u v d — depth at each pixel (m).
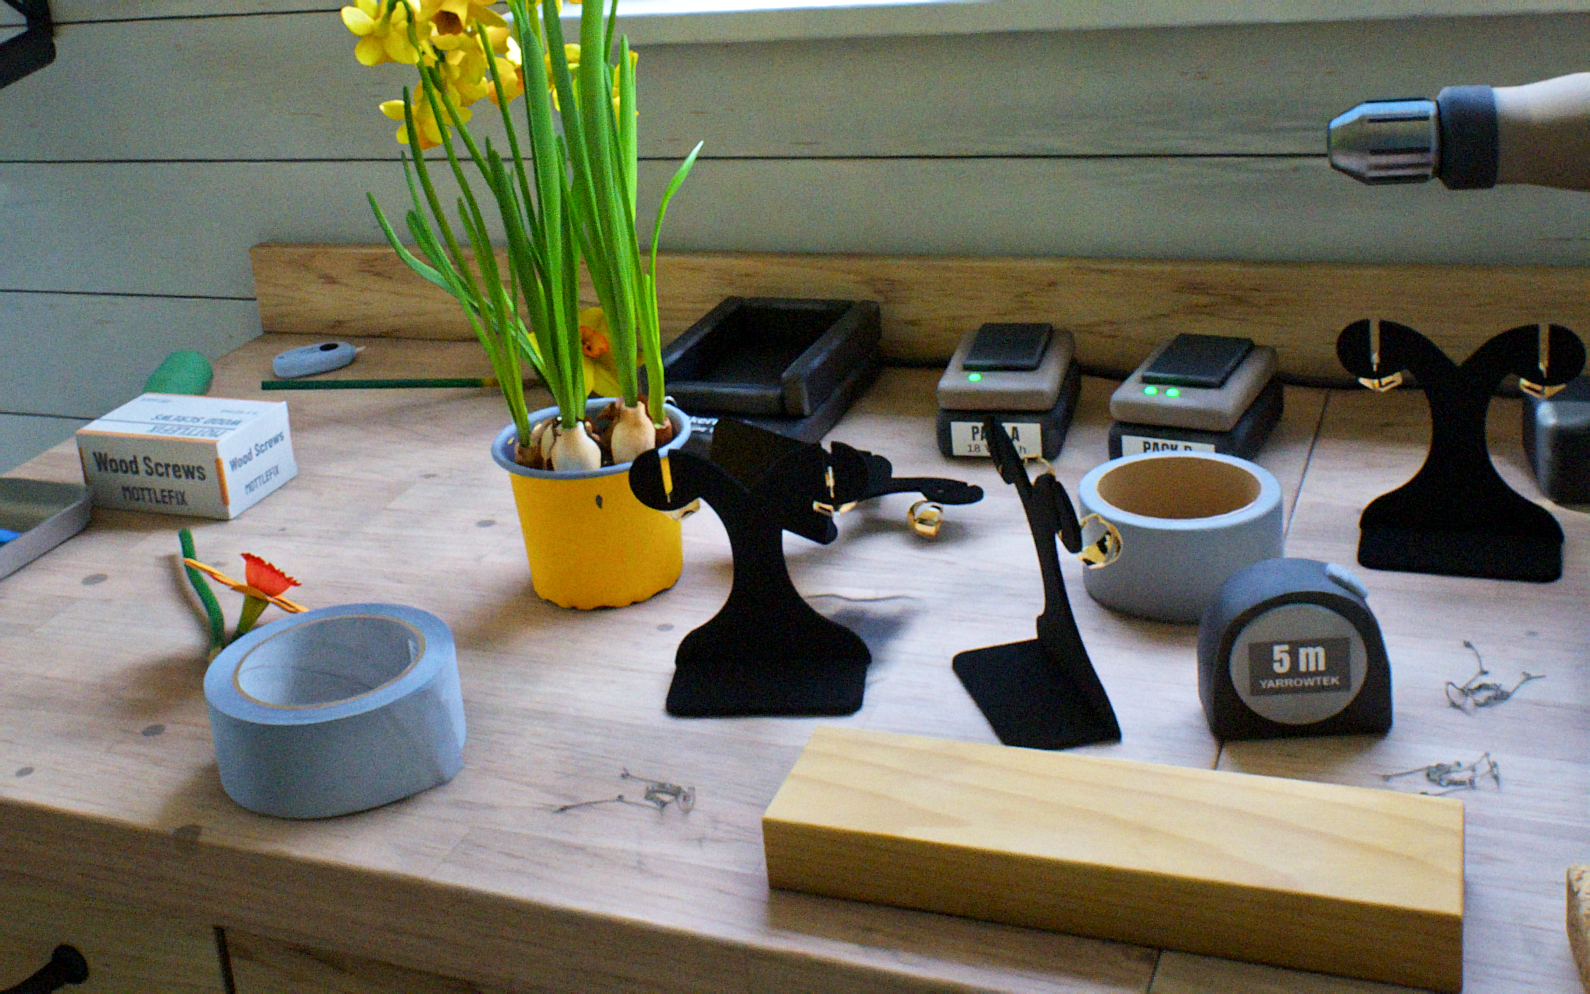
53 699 0.918
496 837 0.758
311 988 0.823
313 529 1.087
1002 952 0.653
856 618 0.904
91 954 0.881
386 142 1.406
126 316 1.568
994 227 1.218
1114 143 1.169
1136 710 0.796
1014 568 0.937
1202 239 1.162
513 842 0.753
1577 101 0.897
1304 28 1.102
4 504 1.165
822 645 0.859
